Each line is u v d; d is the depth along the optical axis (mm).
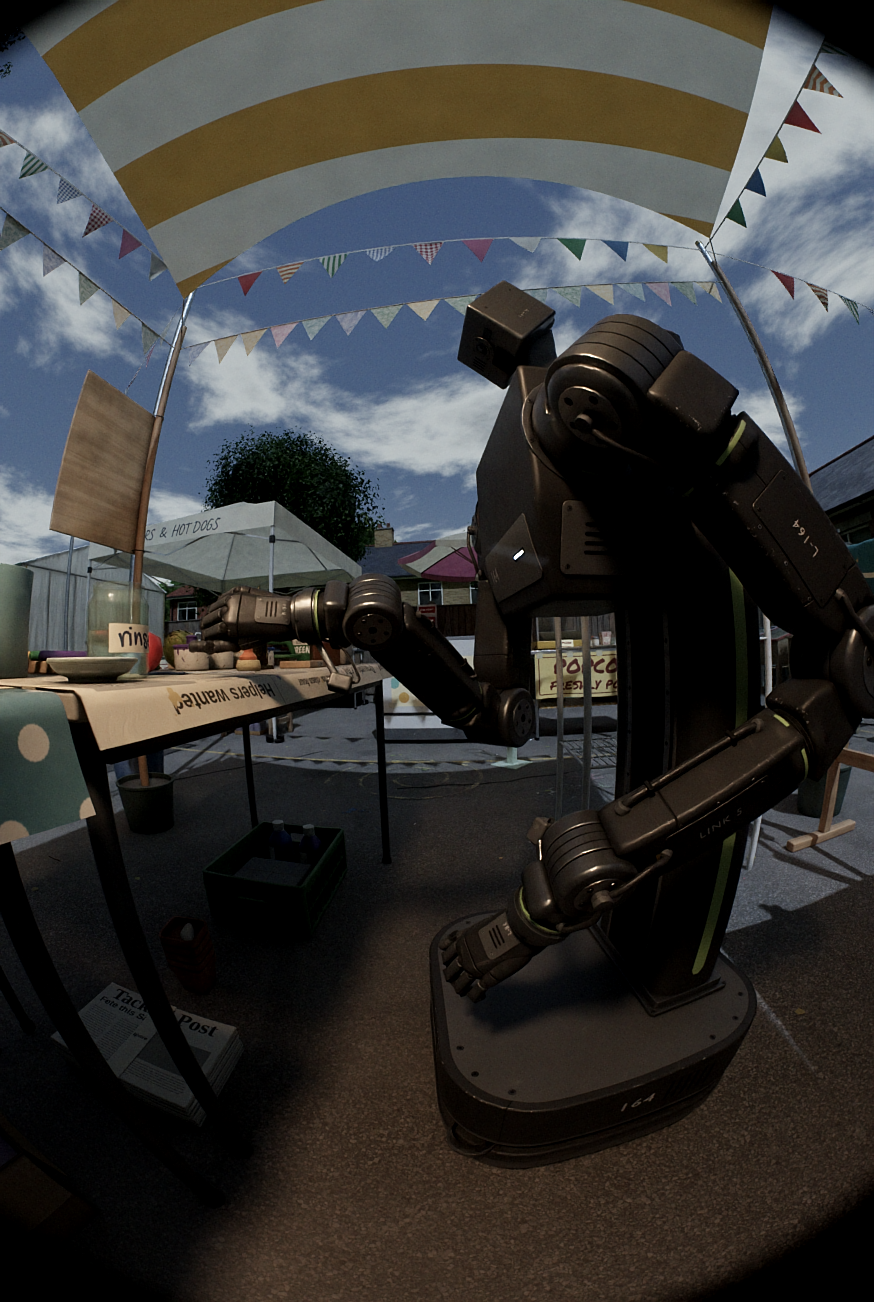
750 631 361
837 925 498
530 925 281
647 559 359
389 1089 412
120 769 1675
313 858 1134
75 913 750
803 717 223
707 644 368
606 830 274
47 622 4323
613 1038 308
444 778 2371
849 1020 234
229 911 890
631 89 383
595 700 3313
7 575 332
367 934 904
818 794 1057
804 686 239
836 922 509
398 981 718
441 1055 326
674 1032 286
